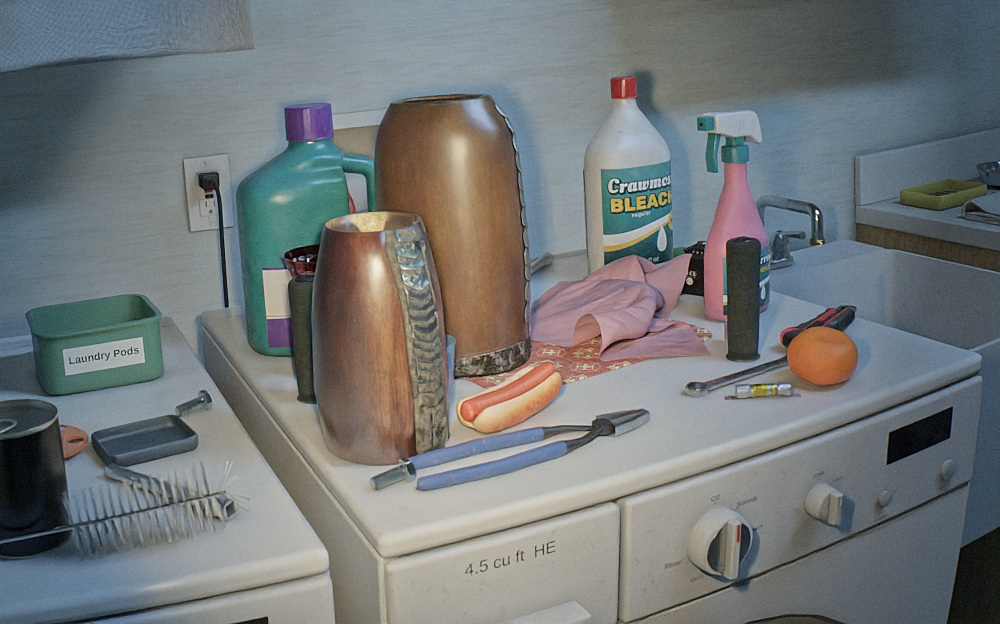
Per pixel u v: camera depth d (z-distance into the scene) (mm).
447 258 1047
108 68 1517
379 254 855
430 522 751
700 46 1778
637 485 789
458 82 1659
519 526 773
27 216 1497
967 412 894
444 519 753
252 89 1573
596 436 870
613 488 783
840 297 1708
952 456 892
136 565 721
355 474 850
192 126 1553
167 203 1548
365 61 1617
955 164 1949
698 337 1082
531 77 1692
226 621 704
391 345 848
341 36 1606
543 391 926
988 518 1251
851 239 1897
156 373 1132
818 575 856
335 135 1696
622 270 1242
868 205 1873
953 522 907
